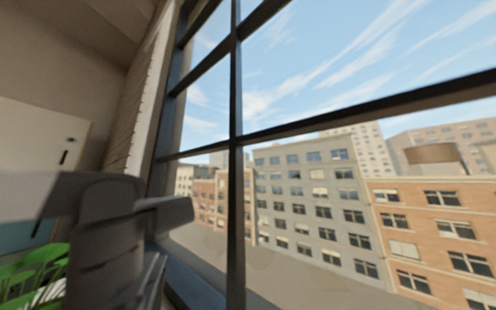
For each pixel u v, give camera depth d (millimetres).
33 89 857
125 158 445
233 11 347
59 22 946
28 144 597
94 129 1096
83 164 1015
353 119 144
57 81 951
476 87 94
